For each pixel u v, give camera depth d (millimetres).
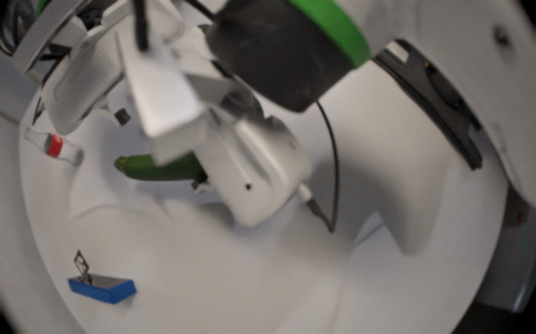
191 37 148
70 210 283
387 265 262
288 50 83
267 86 98
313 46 81
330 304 249
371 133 320
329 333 233
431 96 293
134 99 61
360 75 352
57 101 115
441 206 282
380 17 64
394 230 277
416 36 58
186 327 236
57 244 258
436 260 254
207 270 267
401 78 336
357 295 251
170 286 257
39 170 307
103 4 99
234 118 134
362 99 337
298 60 87
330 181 300
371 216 284
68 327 176
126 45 68
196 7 107
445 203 283
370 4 59
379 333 223
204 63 100
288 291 258
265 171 128
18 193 298
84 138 325
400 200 289
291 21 73
